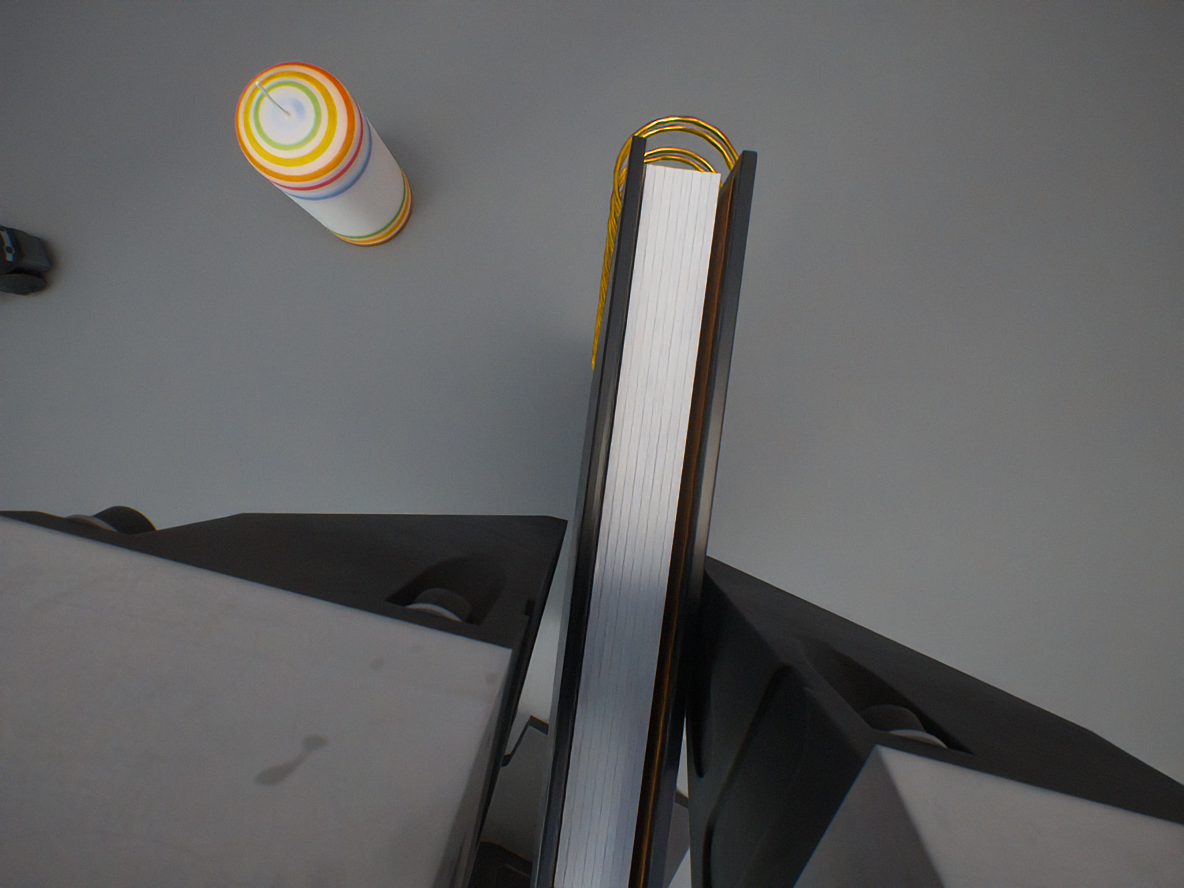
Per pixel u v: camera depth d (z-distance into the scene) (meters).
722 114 0.280
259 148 0.206
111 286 0.279
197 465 0.279
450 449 0.279
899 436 0.280
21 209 0.279
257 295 0.279
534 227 0.280
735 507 0.280
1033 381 0.280
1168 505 0.280
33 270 0.269
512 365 0.279
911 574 0.280
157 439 0.279
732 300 0.066
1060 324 0.280
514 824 0.269
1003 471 0.280
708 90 0.280
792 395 0.280
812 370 0.280
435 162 0.279
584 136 0.280
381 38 0.279
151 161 0.279
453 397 0.279
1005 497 0.280
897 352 0.280
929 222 0.280
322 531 0.053
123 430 0.279
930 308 0.280
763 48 0.280
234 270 0.279
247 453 0.279
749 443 0.280
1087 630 0.280
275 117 0.204
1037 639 0.280
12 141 0.279
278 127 0.204
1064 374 0.280
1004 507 0.280
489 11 0.280
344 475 0.279
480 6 0.280
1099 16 0.280
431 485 0.279
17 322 0.279
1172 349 0.280
